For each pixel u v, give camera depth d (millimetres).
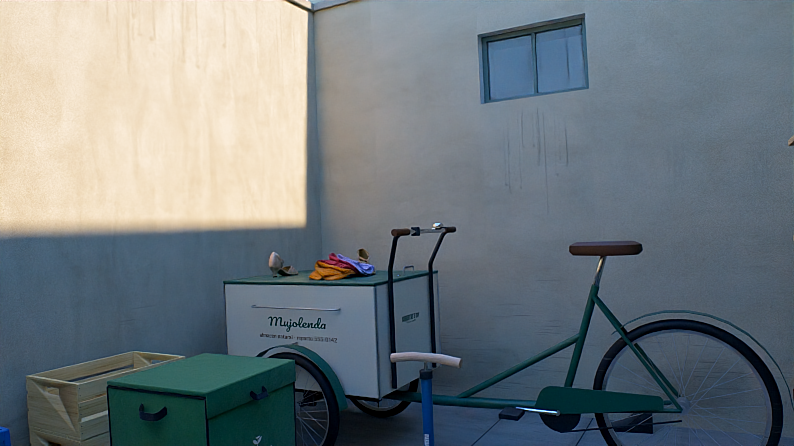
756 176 2662
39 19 2270
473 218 3345
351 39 3739
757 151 2659
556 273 3119
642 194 2906
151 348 2676
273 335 2694
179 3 2896
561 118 3096
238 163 3222
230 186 3162
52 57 2314
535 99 3162
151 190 2713
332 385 2430
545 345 3152
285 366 2019
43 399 2072
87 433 1996
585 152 3038
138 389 1790
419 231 2552
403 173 3561
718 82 2733
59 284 2307
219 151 3101
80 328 2376
